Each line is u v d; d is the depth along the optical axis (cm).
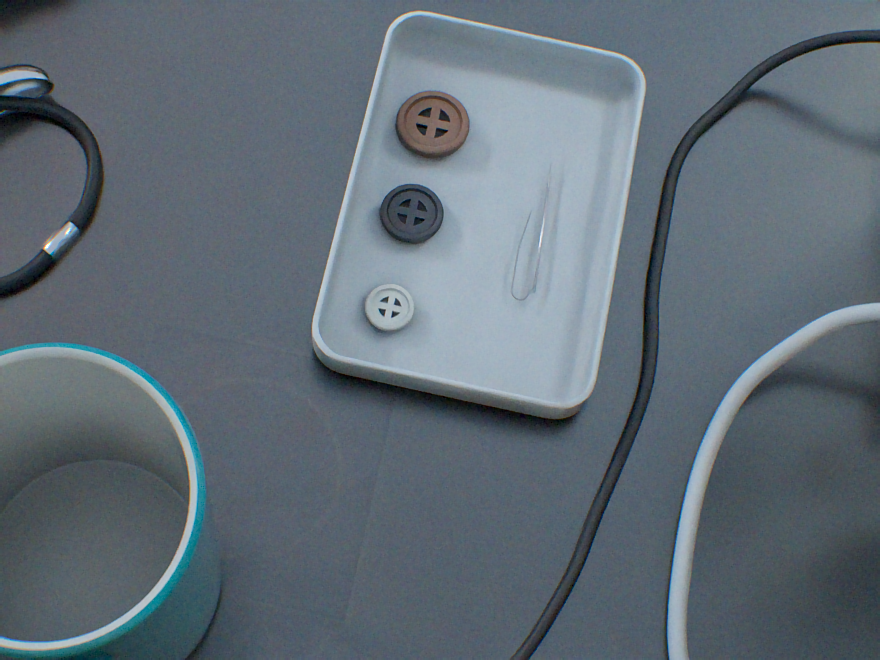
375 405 47.9
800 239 51.1
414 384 47.2
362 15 53.1
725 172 51.8
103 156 50.5
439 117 51.6
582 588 46.1
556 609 45.4
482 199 50.6
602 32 53.6
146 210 49.8
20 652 35.0
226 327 48.5
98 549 44.9
